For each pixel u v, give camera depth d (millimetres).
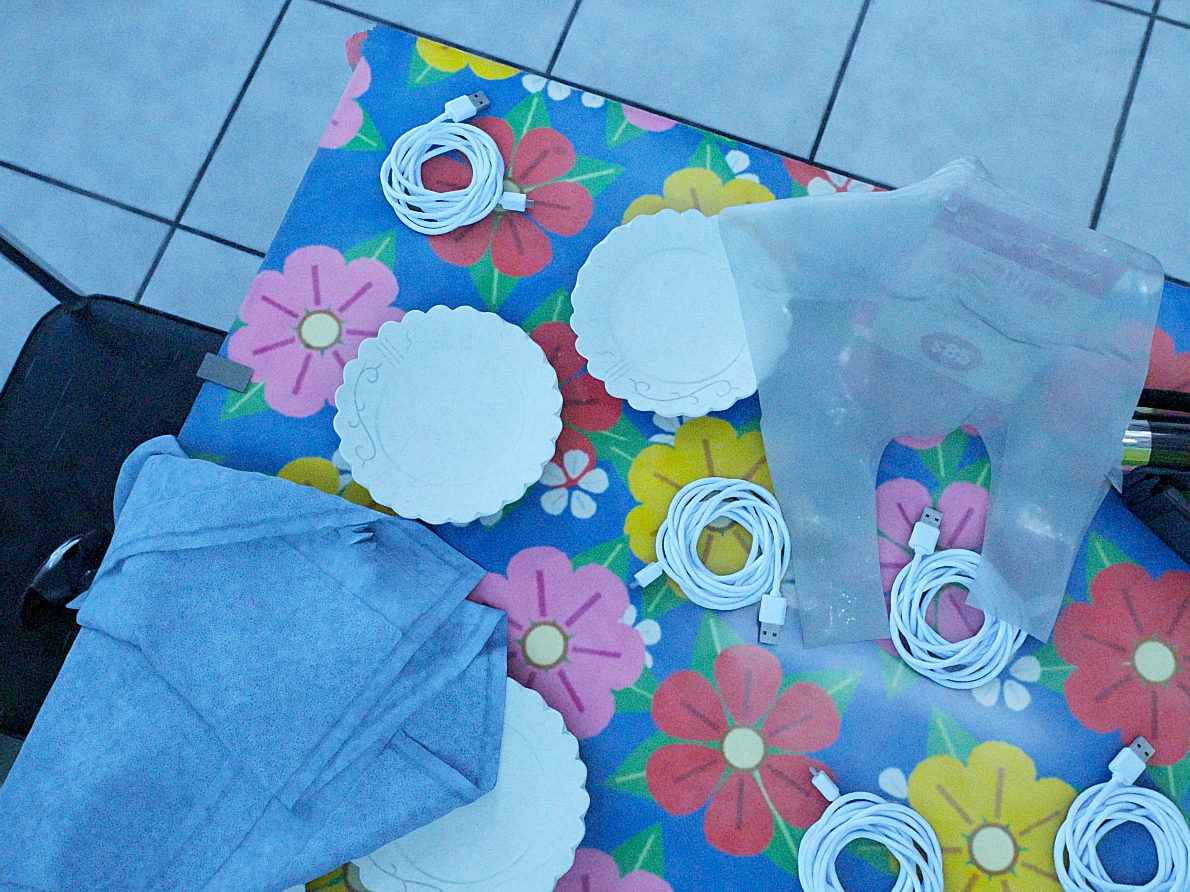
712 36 1743
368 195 845
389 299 823
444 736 729
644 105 1711
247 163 1683
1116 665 758
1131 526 783
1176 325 821
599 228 839
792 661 758
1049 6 1759
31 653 1046
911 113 1710
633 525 781
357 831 700
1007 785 738
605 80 1722
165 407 1107
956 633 763
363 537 747
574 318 795
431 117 862
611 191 847
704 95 1716
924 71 1728
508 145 856
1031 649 761
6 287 1630
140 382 1114
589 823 731
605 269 809
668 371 797
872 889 721
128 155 1685
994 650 749
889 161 1689
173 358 1122
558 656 758
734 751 742
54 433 1101
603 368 787
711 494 787
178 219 1659
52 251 1645
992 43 1741
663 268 818
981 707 751
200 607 734
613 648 759
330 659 723
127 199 1667
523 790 724
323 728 715
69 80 1717
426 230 832
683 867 724
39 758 734
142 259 1642
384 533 768
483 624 748
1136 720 749
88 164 1681
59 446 1097
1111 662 759
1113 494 789
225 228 1656
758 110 1710
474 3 1756
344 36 1739
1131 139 1700
